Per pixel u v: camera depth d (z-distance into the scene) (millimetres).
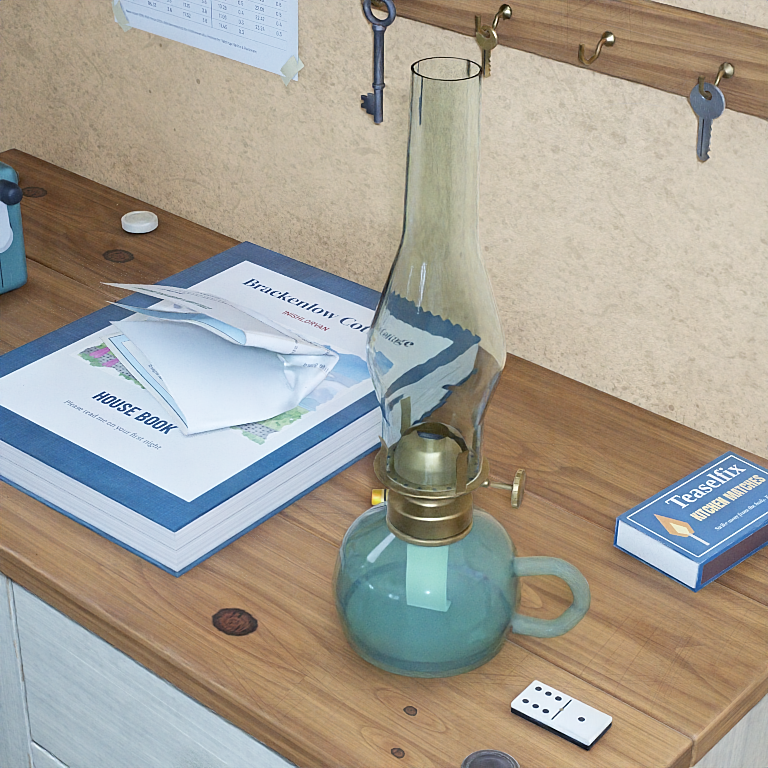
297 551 963
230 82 1280
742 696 863
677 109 1013
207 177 1343
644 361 1108
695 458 1061
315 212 1271
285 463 986
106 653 968
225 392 1028
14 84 1475
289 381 1050
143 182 1403
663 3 986
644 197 1055
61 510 993
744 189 1003
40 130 1475
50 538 970
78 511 984
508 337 1184
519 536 981
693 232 1040
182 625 901
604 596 931
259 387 1042
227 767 924
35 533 974
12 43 1453
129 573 942
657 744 825
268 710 842
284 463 985
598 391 1134
